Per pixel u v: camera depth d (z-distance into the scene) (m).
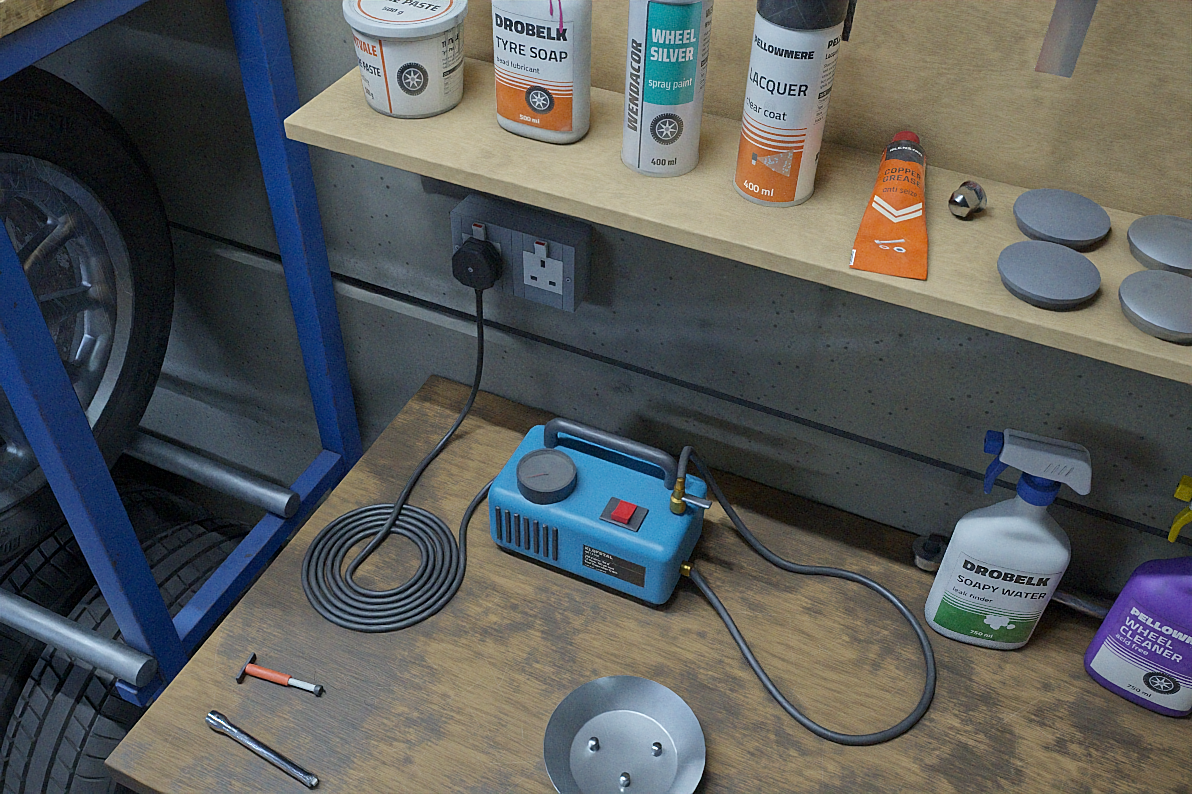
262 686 1.052
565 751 0.992
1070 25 0.754
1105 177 0.854
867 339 1.074
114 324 1.321
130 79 1.284
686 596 1.141
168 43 1.220
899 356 1.071
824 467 1.209
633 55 0.829
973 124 0.871
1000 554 1.006
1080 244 0.812
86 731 1.330
